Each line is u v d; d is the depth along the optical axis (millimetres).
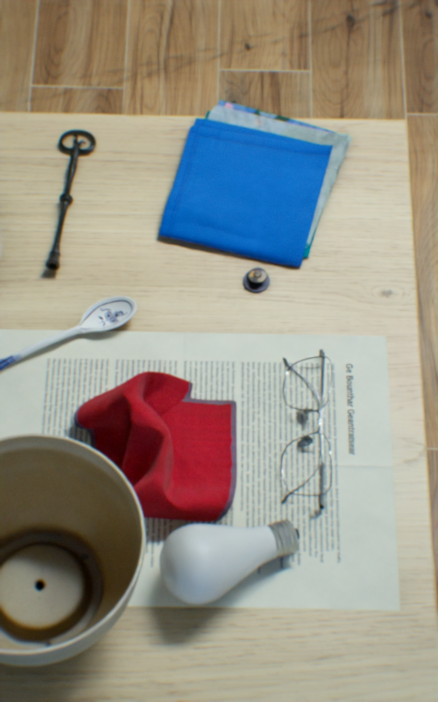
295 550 1140
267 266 1283
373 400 1220
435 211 2363
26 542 1150
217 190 1305
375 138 1353
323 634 1122
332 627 1125
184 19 2550
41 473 1118
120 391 1166
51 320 1253
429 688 1103
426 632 1124
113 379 1226
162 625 1123
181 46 2521
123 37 2529
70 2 2564
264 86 2482
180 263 1283
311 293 1270
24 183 1322
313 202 1300
